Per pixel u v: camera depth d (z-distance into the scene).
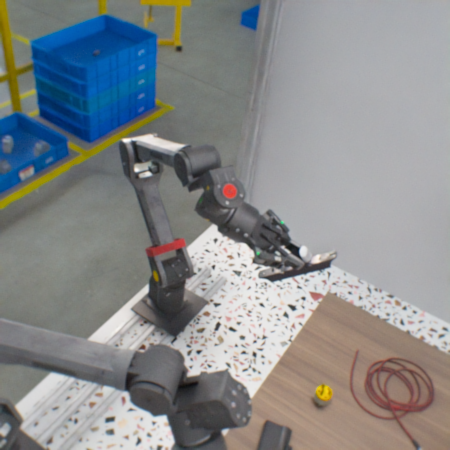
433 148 1.230
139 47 3.102
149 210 1.273
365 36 1.185
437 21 1.090
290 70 1.328
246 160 1.499
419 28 1.115
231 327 1.376
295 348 1.345
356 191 1.402
